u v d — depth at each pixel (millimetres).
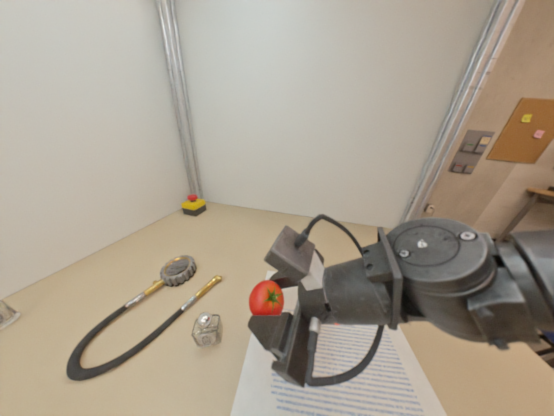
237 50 446
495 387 179
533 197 1521
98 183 346
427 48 361
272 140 542
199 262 361
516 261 66
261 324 165
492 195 1660
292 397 168
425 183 460
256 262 378
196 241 434
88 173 326
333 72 424
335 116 471
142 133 431
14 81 221
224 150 594
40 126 253
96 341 199
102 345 196
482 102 1363
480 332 77
